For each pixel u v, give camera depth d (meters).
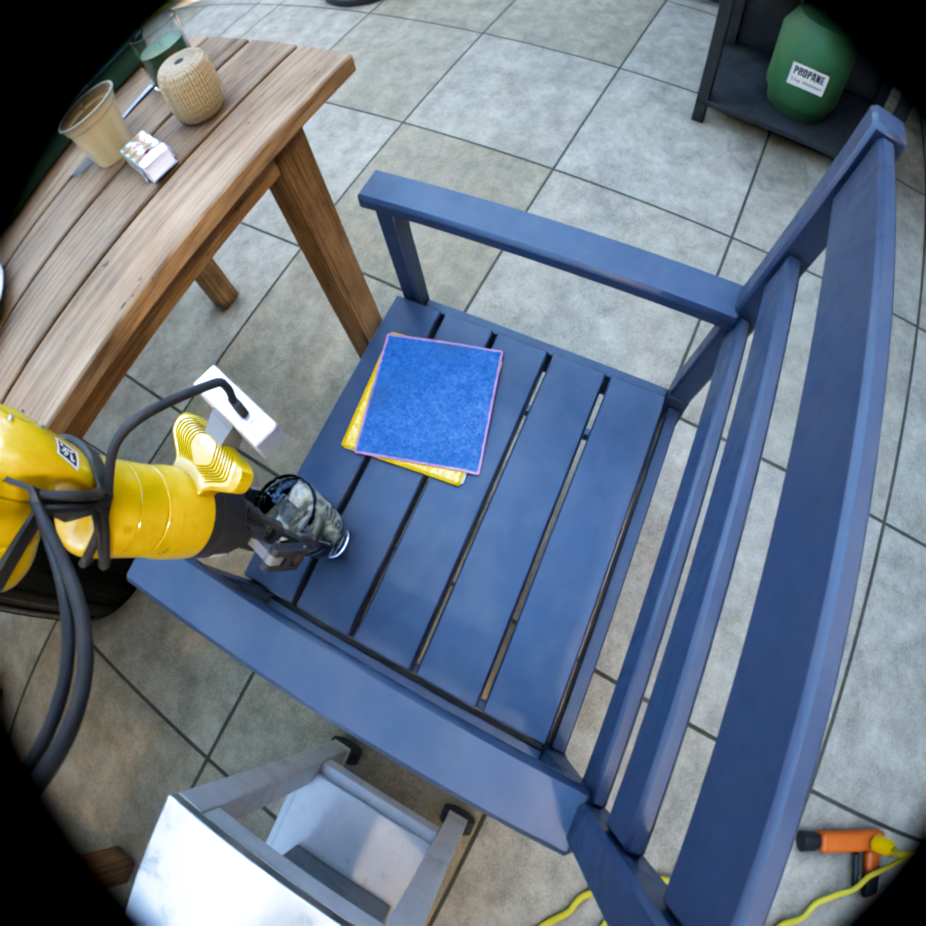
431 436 0.717
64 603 0.193
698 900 0.197
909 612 0.987
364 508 0.695
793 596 0.233
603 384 0.784
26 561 0.251
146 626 1.107
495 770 0.399
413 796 0.956
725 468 0.398
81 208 0.537
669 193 1.419
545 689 0.601
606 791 0.388
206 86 0.525
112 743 1.020
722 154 1.464
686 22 1.736
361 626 0.642
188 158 0.540
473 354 0.757
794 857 0.857
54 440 0.259
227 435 0.387
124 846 0.940
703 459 0.474
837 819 0.870
